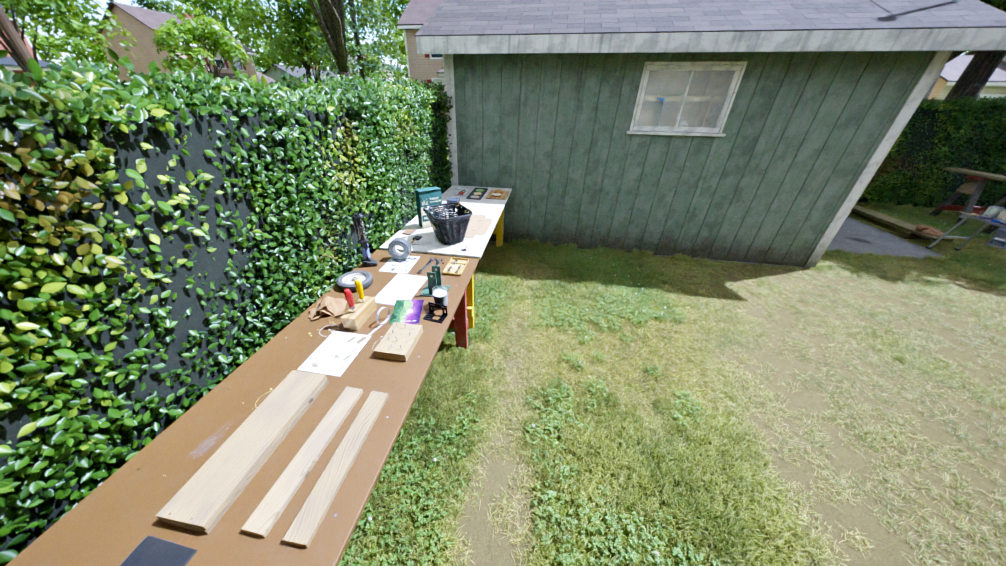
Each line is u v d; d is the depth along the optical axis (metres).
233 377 1.216
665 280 3.373
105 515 0.815
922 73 2.693
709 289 3.251
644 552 1.357
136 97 0.937
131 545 0.762
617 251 3.932
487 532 1.412
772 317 2.843
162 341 1.061
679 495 1.549
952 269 3.679
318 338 1.417
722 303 3.030
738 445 1.759
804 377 2.220
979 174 4.775
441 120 3.433
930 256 3.905
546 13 3.094
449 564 1.307
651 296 3.063
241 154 1.245
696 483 1.562
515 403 1.999
